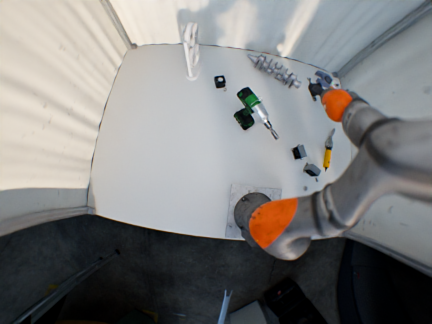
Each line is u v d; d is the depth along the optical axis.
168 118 0.942
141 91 0.976
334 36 0.673
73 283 0.833
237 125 0.932
